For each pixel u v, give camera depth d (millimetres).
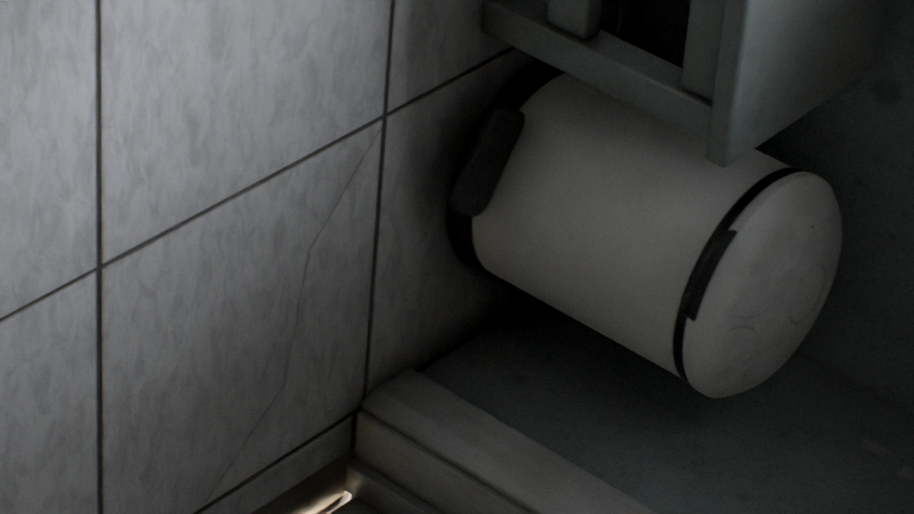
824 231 2070
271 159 1934
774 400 2242
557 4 2016
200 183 1879
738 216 2013
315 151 1978
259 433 2084
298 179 1973
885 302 2210
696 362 2040
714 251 1988
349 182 2028
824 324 2267
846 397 2253
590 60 2009
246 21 1838
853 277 2223
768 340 2061
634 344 2093
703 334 2021
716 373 2052
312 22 1899
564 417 2200
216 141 1872
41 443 1866
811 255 2057
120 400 1918
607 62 1997
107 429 1921
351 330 2125
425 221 2140
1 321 1774
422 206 2126
